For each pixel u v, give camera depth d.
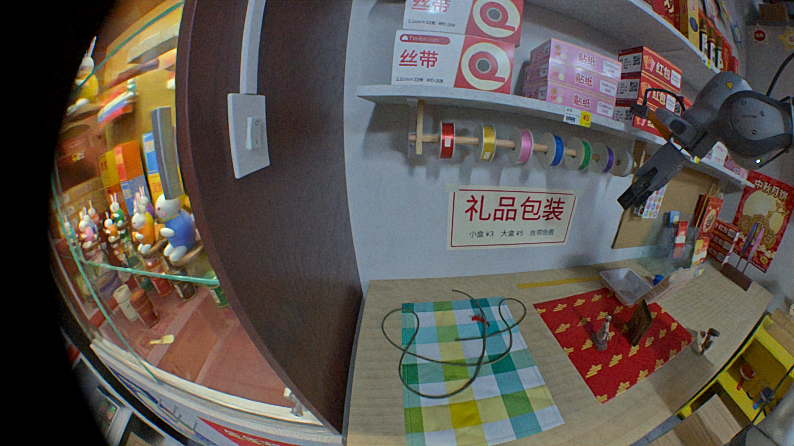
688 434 0.293
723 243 0.919
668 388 0.363
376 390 0.374
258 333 0.172
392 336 0.506
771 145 0.137
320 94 0.327
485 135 0.445
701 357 0.420
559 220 0.743
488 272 0.775
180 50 0.055
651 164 0.362
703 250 0.811
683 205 0.876
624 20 0.386
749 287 0.705
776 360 0.491
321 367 0.312
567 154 0.528
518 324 0.579
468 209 0.657
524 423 0.338
